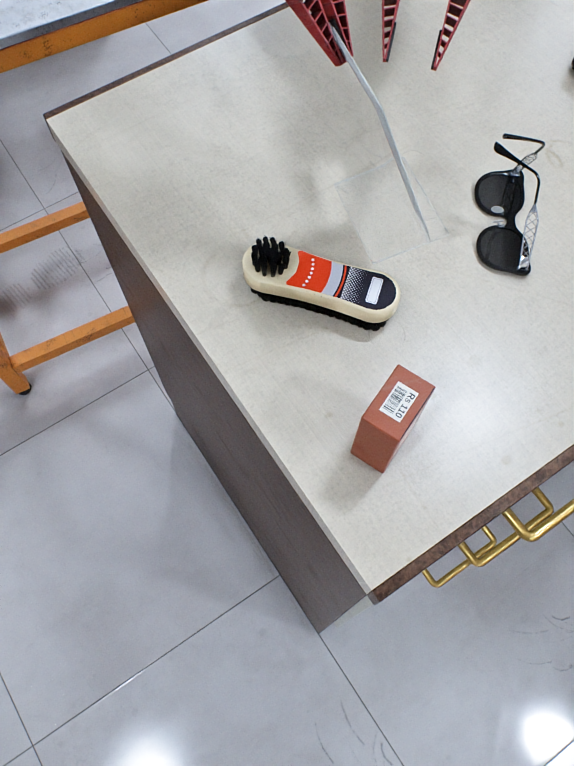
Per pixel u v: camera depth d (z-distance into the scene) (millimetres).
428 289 677
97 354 1667
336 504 589
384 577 564
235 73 797
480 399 629
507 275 684
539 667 1378
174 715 1343
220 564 1462
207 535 1487
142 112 773
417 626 1410
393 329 659
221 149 751
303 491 593
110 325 1546
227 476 1266
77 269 1768
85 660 1384
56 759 1312
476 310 667
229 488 1394
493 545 1085
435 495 592
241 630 1407
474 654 1388
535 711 1346
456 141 755
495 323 661
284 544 1005
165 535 1487
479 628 1409
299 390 632
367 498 591
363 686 1364
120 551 1473
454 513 585
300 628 1409
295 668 1378
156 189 728
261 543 1443
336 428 617
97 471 1546
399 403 525
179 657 1386
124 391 1627
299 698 1355
